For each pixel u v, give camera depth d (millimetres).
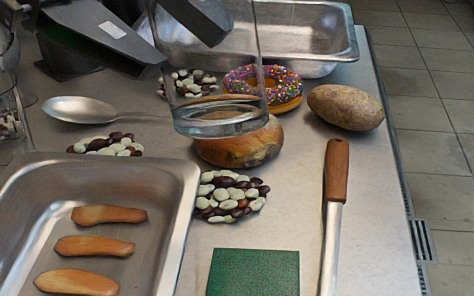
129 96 665
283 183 520
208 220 466
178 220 392
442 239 1395
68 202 479
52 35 290
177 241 374
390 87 2150
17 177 435
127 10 826
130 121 614
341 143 556
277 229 464
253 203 477
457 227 1437
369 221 474
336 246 416
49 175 459
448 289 1245
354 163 551
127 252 425
